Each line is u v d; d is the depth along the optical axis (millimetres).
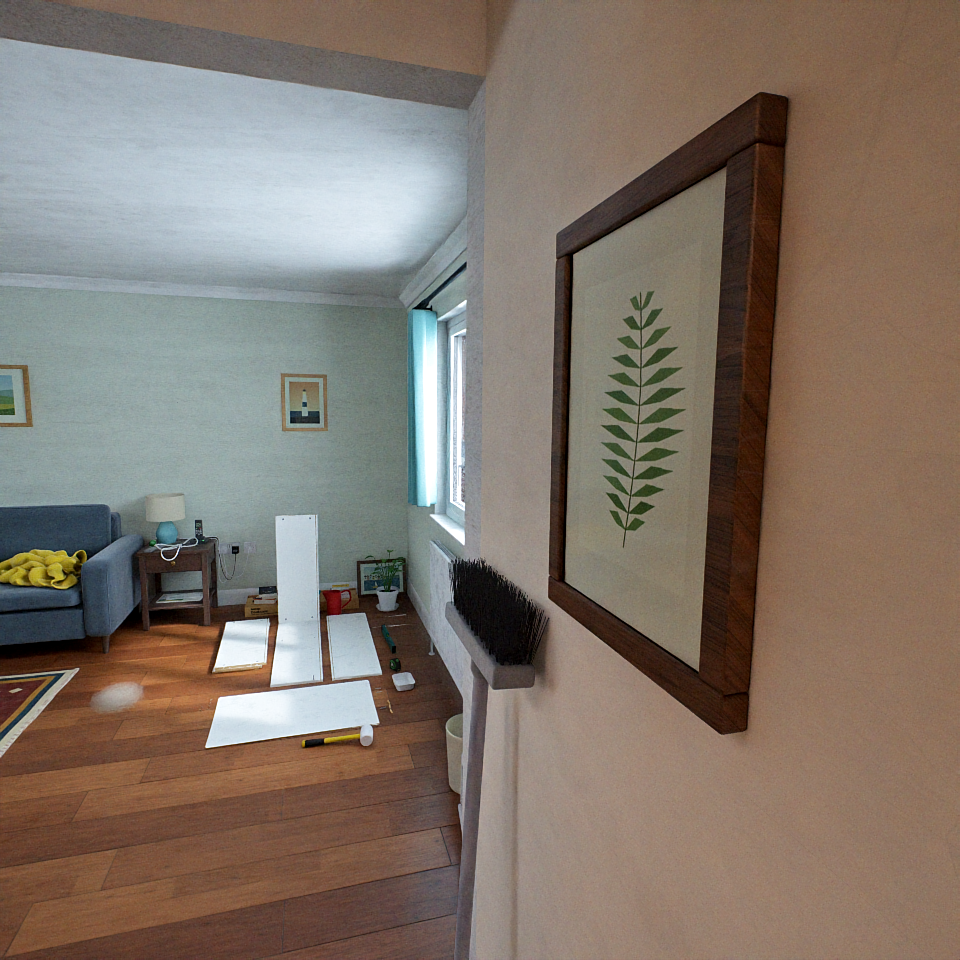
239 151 2043
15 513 3986
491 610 768
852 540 321
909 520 290
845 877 330
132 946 1704
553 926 743
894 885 302
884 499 302
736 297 370
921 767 287
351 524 4849
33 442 4171
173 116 1801
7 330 4053
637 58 514
